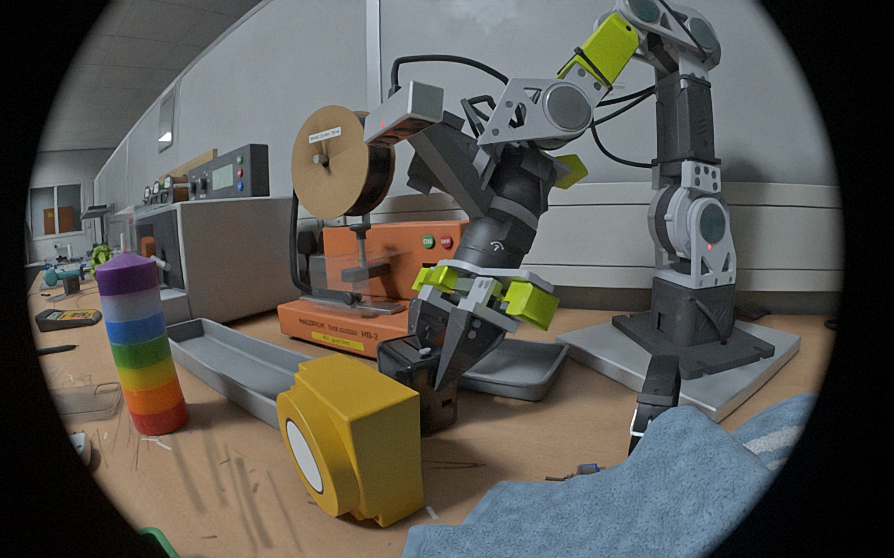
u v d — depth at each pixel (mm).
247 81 1011
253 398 279
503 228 291
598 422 257
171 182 1010
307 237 790
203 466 205
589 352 358
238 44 1036
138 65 2397
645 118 492
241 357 421
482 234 295
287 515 172
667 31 271
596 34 279
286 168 933
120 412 252
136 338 226
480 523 153
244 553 134
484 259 288
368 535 161
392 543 156
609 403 282
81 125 3219
